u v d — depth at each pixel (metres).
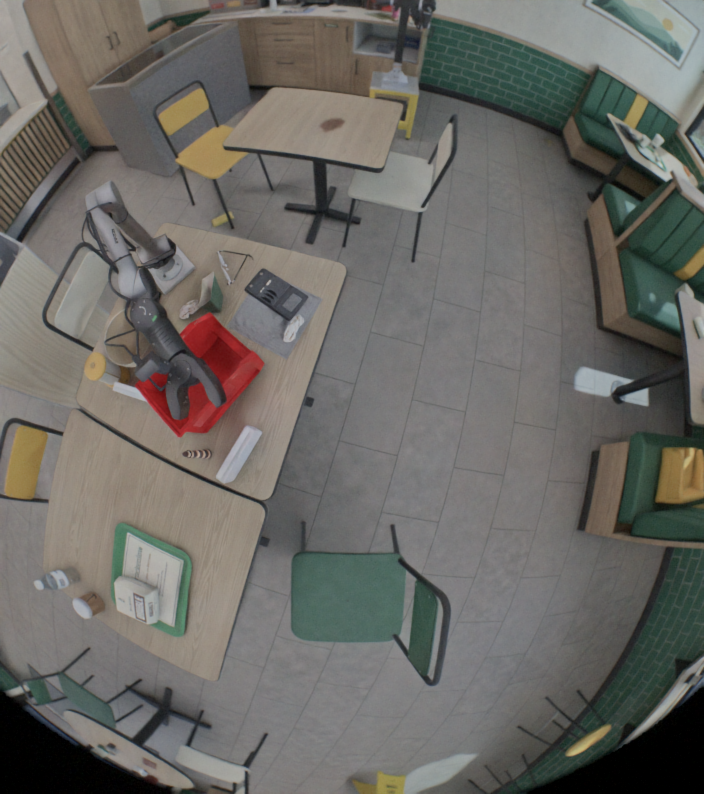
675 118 1.661
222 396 0.596
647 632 0.620
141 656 0.785
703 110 1.299
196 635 0.518
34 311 1.041
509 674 0.822
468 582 1.175
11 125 1.455
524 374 1.658
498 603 1.100
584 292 1.904
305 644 1.004
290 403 0.848
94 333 1.509
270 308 0.958
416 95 2.033
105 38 1.501
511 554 1.231
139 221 2.027
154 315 0.572
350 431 1.520
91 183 2.234
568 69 2.006
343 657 0.970
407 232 2.025
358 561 0.891
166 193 2.141
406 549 1.270
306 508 1.351
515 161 2.434
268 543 1.240
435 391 1.614
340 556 0.897
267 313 0.953
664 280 1.452
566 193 2.321
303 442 1.488
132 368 0.860
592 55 1.744
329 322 0.950
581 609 0.990
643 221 1.391
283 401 0.849
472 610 1.094
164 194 2.137
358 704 0.782
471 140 2.509
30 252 0.945
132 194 2.148
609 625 0.862
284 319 0.947
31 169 1.772
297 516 1.331
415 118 2.601
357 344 1.708
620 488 1.071
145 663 0.760
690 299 1.059
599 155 2.250
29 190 1.848
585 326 1.795
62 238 1.971
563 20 1.584
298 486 1.396
